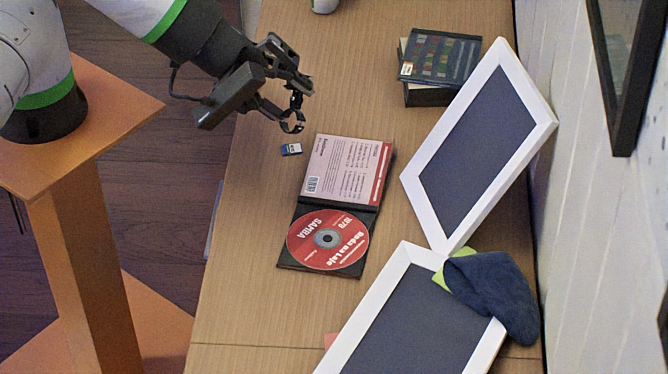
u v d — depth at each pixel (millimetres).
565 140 1305
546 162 1470
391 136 1706
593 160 1113
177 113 2996
